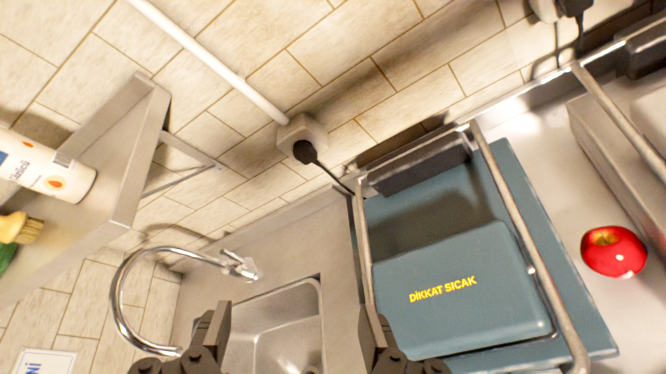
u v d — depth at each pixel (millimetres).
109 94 594
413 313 448
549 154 629
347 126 706
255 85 606
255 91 600
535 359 426
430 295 445
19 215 586
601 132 497
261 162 773
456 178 602
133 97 586
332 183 861
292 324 1109
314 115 674
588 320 413
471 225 549
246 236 1004
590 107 522
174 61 554
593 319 411
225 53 551
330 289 784
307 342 1045
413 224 612
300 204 893
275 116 639
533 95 659
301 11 508
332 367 696
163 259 1115
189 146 702
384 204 670
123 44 524
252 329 1138
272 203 910
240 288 970
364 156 788
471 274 427
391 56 583
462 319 410
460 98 673
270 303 942
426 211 609
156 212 895
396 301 470
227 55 554
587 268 520
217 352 158
